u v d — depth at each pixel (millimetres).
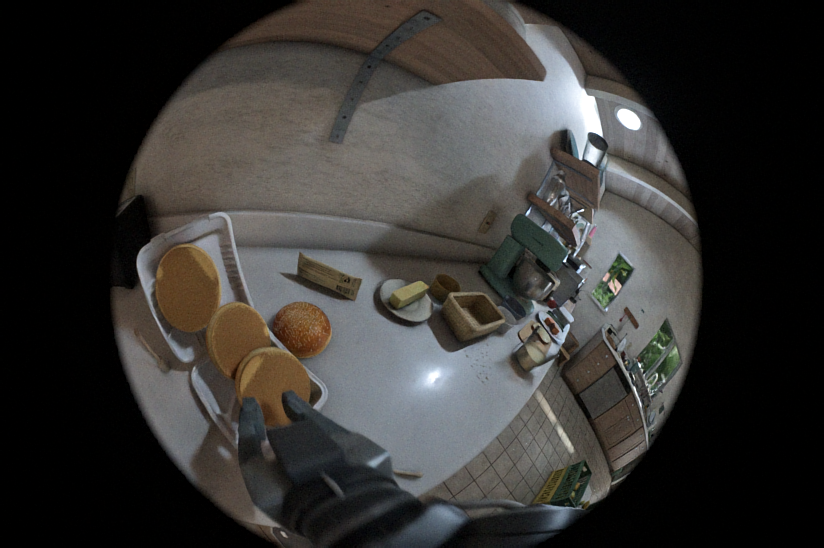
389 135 386
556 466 665
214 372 146
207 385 124
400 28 89
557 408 1338
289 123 258
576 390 1524
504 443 942
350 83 246
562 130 530
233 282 203
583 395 1383
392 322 409
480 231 805
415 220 619
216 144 178
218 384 142
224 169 235
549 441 951
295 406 125
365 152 396
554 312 866
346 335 334
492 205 727
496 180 635
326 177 398
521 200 789
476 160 537
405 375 315
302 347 244
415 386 303
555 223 856
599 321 1743
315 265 371
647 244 932
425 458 195
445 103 358
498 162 574
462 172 554
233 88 101
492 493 546
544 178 742
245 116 182
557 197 694
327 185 414
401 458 187
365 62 209
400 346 365
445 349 403
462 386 335
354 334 344
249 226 352
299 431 60
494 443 938
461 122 417
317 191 412
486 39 73
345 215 497
